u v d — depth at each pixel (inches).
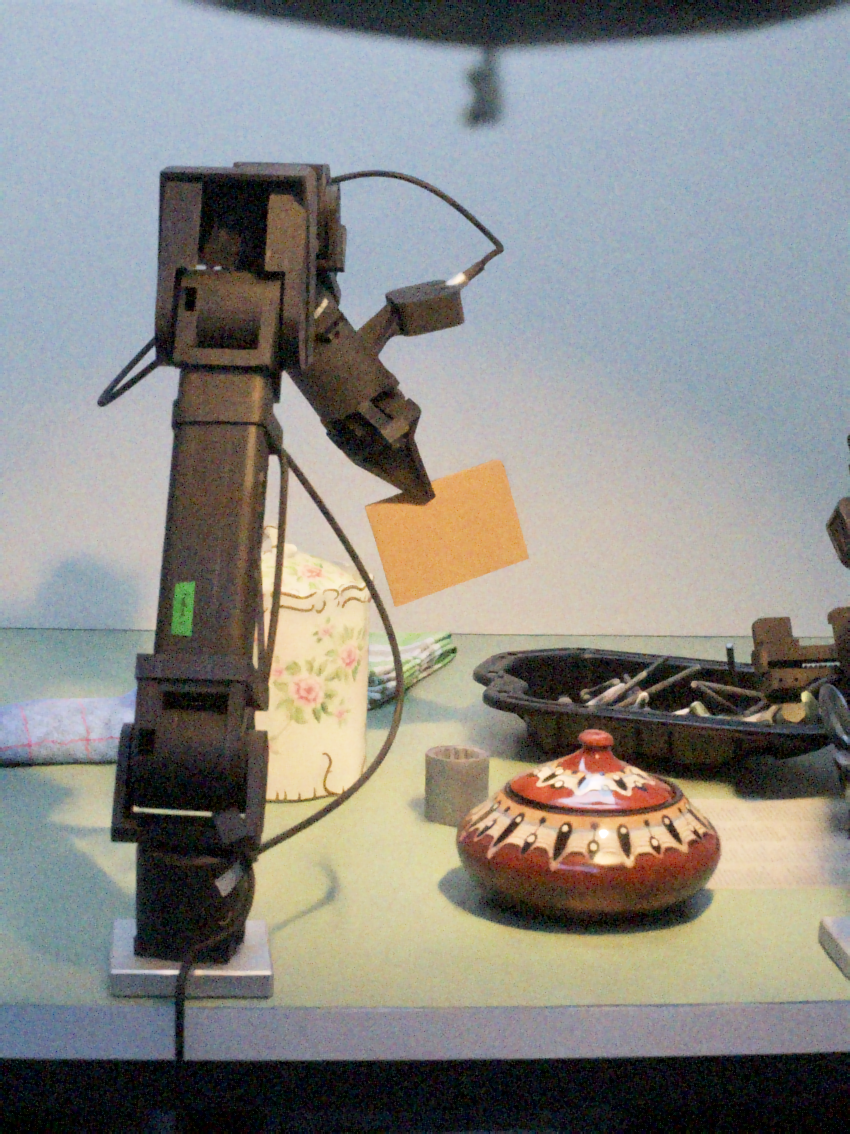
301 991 52.77
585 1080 53.25
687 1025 52.84
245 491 54.51
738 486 90.35
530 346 88.58
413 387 88.41
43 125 85.30
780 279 89.08
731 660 73.62
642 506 90.10
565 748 74.32
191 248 56.00
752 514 90.60
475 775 65.65
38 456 87.43
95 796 67.26
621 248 88.26
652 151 87.73
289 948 55.52
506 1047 52.49
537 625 90.51
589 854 56.73
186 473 54.68
